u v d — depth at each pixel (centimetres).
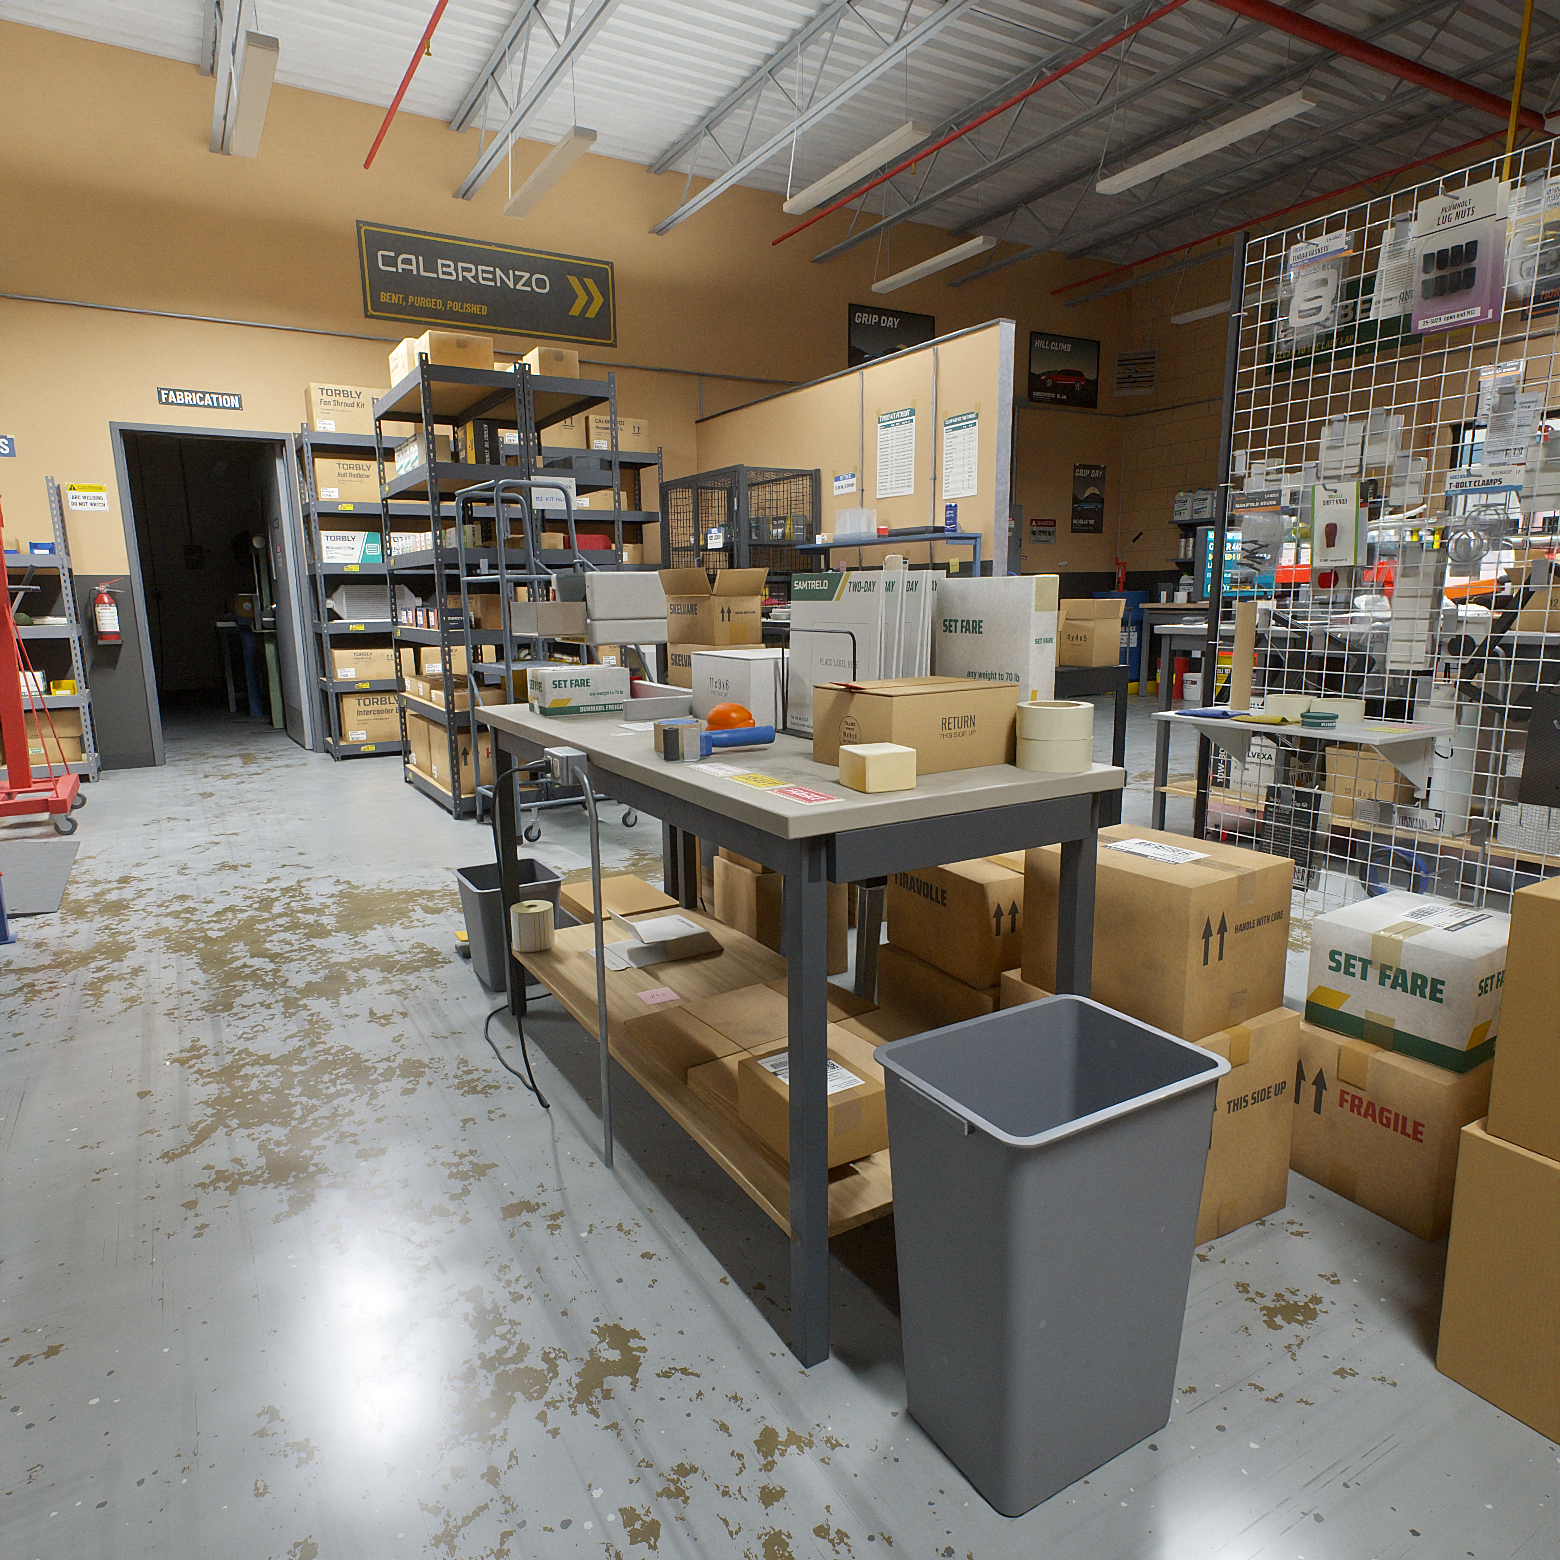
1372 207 832.1
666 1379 141.8
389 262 689.2
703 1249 169.3
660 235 780.4
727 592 234.3
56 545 585.3
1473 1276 136.7
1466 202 212.3
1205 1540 117.7
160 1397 140.8
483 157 640.1
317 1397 140.0
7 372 599.3
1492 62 550.0
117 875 404.7
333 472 656.7
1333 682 455.0
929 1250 124.7
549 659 603.4
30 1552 119.1
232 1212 182.1
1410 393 820.9
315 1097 222.8
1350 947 179.4
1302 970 287.8
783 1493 124.0
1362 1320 151.9
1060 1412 120.3
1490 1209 133.9
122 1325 154.8
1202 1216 167.7
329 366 681.2
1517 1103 130.9
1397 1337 148.6
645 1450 130.4
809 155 759.1
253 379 660.7
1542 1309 130.1
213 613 1116.6
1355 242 845.7
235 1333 152.4
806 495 684.0
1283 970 173.3
